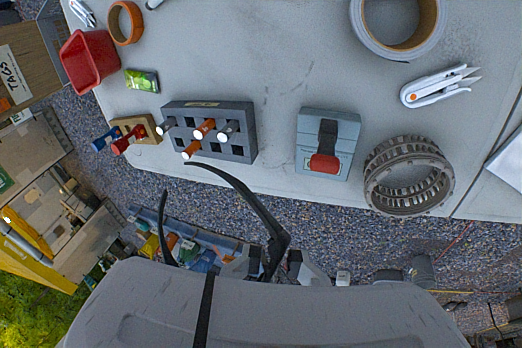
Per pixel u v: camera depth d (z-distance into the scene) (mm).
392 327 68
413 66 193
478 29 130
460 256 1228
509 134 169
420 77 196
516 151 165
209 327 70
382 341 63
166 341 61
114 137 457
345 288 97
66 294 6530
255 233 2061
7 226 1638
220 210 2030
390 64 204
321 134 224
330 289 97
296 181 383
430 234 1222
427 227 1203
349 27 198
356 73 229
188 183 1924
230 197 1811
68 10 302
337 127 235
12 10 1234
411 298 83
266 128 334
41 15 524
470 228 1036
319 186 370
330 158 161
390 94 226
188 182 1920
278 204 1628
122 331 59
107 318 61
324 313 80
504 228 898
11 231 1683
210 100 337
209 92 329
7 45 490
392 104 233
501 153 180
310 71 251
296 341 66
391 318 73
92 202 4014
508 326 1716
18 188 1900
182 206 2324
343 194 360
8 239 1702
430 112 214
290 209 1607
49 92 746
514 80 134
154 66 332
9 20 1234
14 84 566
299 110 278
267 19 226
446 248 1246
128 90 396
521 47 112
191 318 73
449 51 161
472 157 215
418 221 1193
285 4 207
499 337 2141
